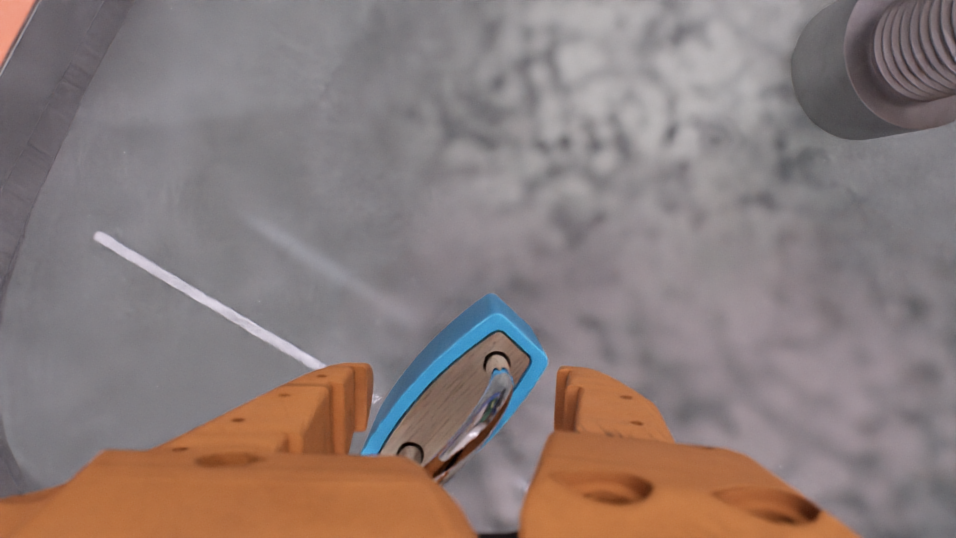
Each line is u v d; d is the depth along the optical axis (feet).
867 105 0.391
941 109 0.392
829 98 0.419
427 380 0.373
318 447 0.292
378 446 0.376
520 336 0.372
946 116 0.393
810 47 0.428
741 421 0.474
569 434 0.182
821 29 0.419
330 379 0.328
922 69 0.353
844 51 0.388
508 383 0.320
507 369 0.340
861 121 0.411
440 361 0.372
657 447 0.173
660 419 0.292
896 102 0.391
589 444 0.171
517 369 0.374
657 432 0.273
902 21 0.359
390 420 0.375
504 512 0.475
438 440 0.377
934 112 0.392
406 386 0.387
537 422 0.470
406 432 0.376
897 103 0.391
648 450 0.168
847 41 0.388
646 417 0.290
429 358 0.397
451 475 0.295
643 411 0.297
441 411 0.375
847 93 0.399
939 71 0.344
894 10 0.375
